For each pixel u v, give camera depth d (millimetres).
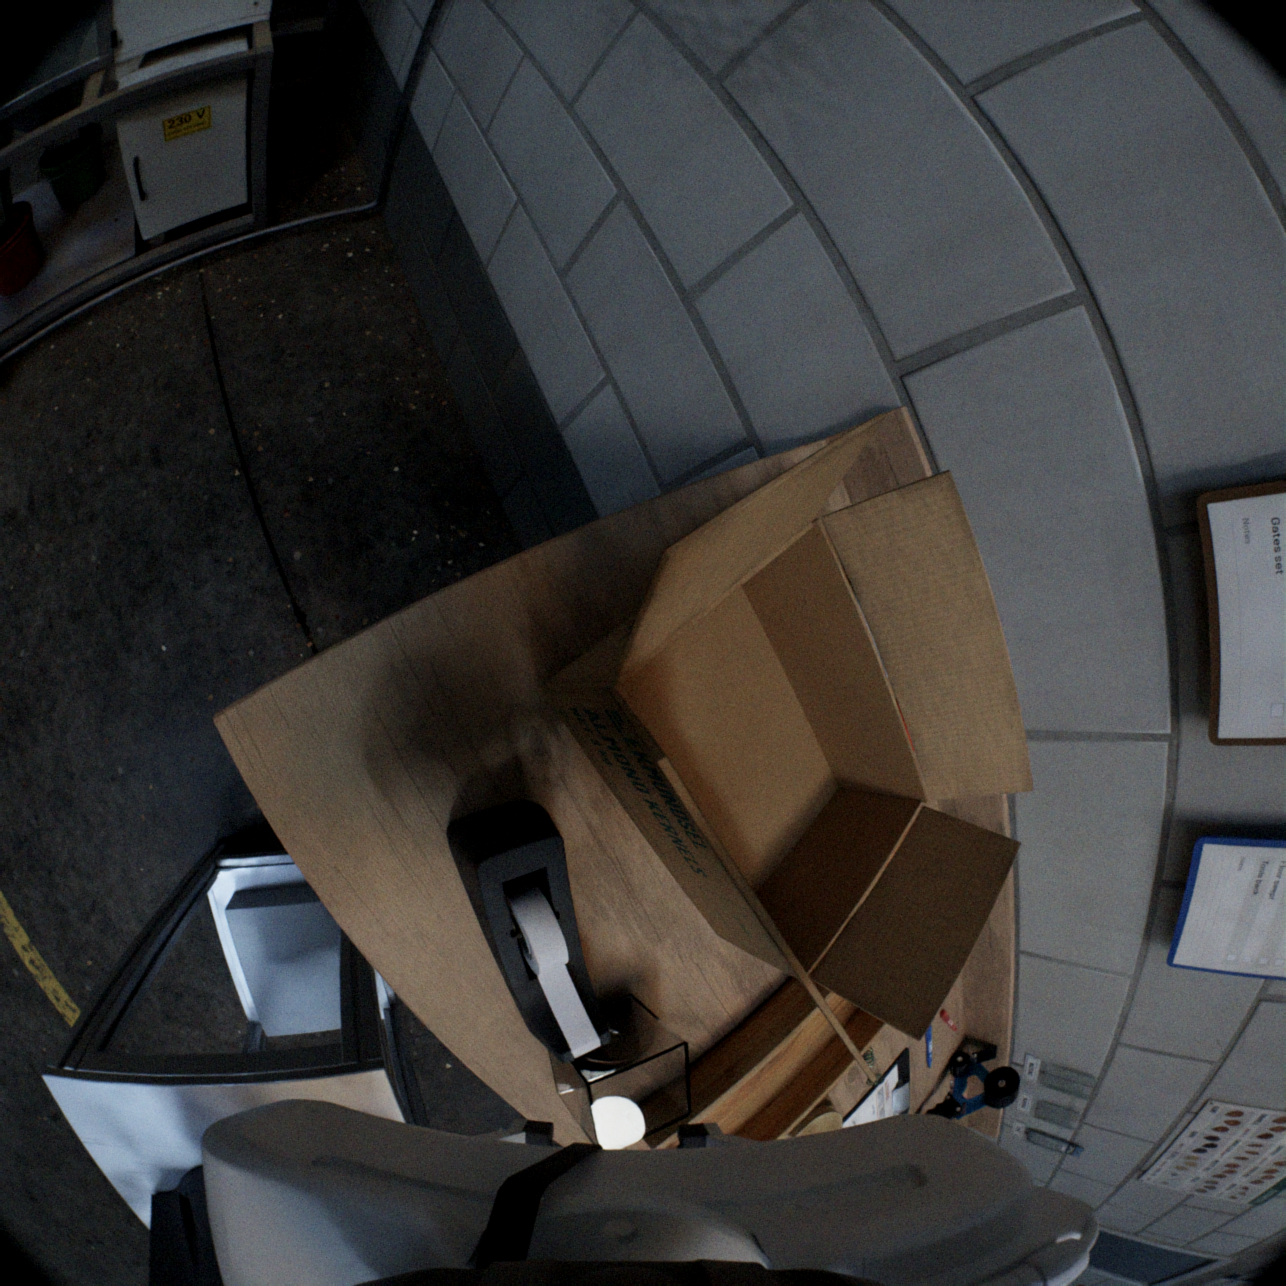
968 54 159
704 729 391
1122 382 252
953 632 309
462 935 289
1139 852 384
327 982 767
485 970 295
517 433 1030
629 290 603
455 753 296
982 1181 57
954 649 315
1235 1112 221
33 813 565
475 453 1229
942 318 347
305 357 973
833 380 470
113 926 660
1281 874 209
